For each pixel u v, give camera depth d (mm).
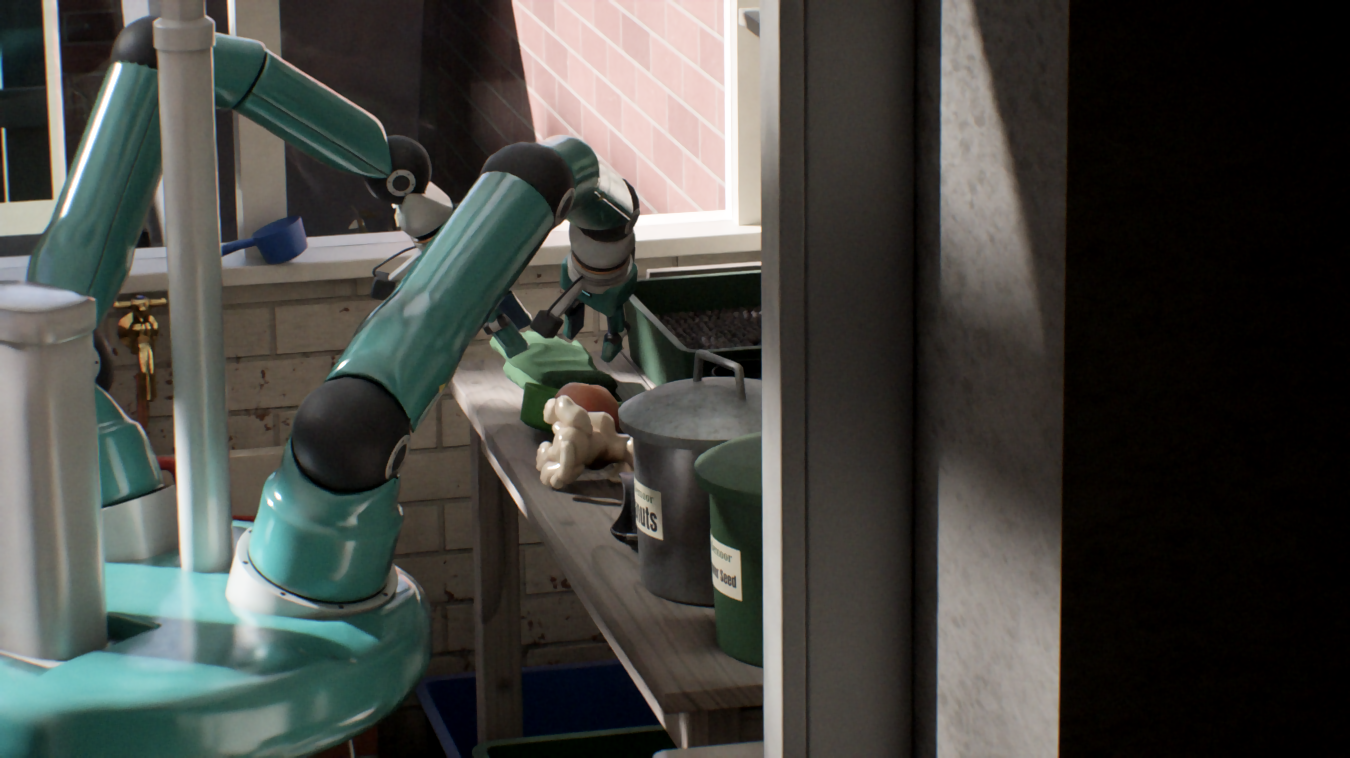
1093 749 1556
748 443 3695
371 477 3555
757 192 5378
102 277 3813
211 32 3609
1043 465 1545
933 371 1687
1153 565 1541
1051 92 1504
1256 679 1564
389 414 3556
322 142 3985
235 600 3628
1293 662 1566
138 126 3860
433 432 5345
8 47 9187
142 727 3426
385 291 4119
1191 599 1549
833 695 1745
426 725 5448
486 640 4772
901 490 1728
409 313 3602
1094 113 1489
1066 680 1545
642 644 3740
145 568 3740
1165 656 1552
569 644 5466
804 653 1737
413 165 4021
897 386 1715
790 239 1688
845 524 1726
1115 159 1496
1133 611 1544
